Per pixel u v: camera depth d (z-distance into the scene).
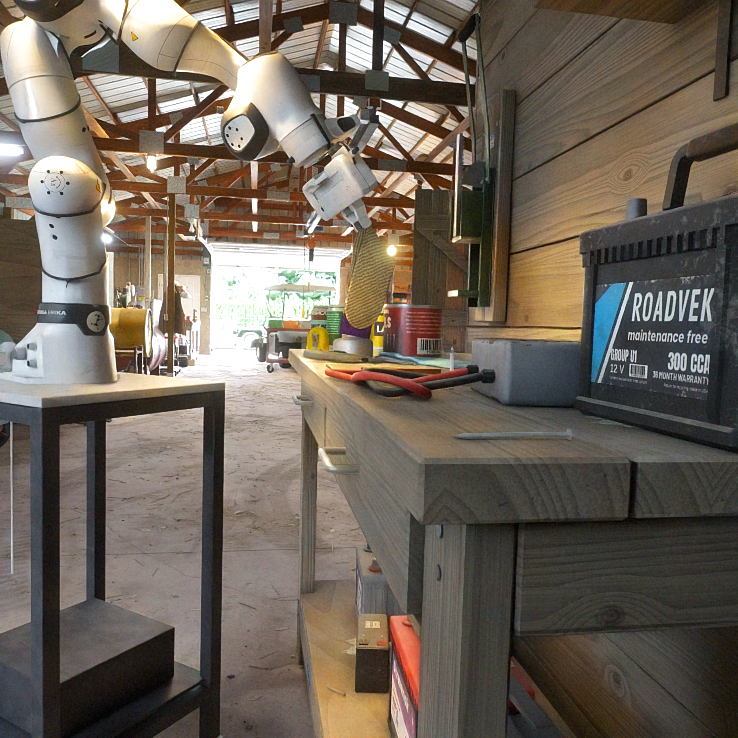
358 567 1.589
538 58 1.515
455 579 0.421
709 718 0.911
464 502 0.368
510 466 0.371
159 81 8.958
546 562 0.423
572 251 1.337
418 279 5.425
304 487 1.741
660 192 1.045
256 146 1.102
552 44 1.443
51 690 0.991
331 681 1.332
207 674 1.290
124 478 3.781
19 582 2.269
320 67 10.247
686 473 0.395
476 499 0.369
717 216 0.416
